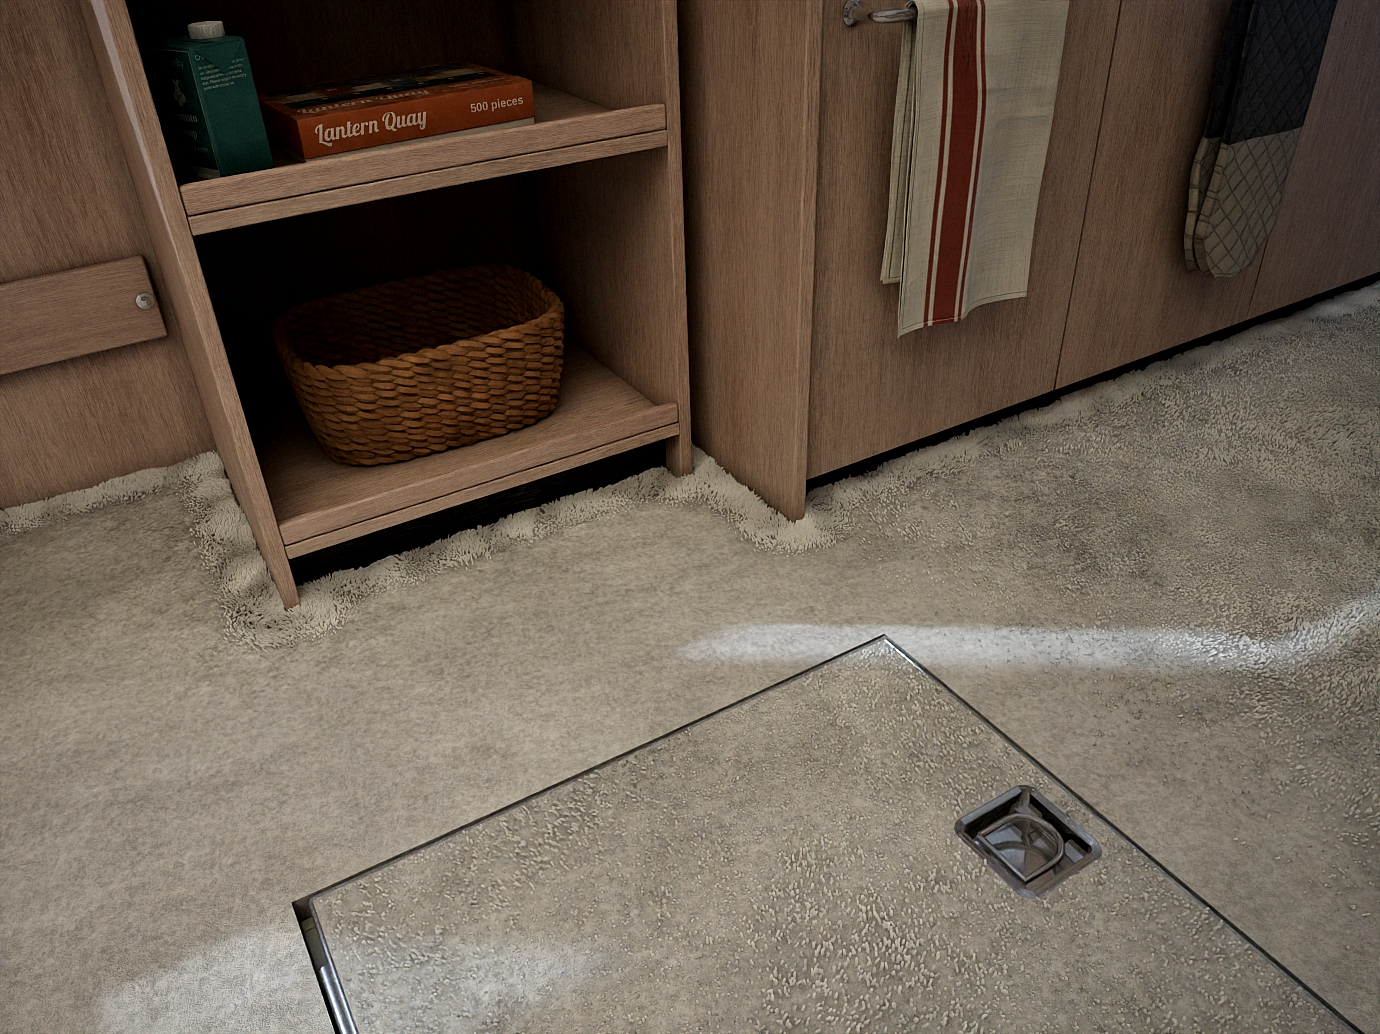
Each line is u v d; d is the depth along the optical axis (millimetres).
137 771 982
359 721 1031
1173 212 1433
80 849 904
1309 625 1102
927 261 1148
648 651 1107
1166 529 1262
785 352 1189
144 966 806
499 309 1463
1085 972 778
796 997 771
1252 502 1307
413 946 813
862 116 1079
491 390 1279
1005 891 842
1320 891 827
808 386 1200
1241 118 1307
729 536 1282
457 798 944
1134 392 1556
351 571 1230
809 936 814
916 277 1149
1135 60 1253
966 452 1426
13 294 1247
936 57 1027
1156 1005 753
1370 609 1120
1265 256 1609
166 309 1369
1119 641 1094
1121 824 893
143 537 1323
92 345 1322
